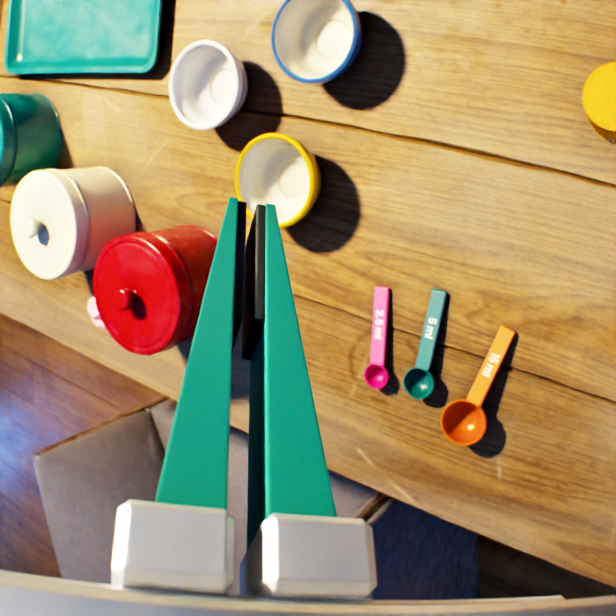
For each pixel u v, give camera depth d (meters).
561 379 0.574
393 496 0.691
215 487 0.098
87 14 0.775
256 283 0.129
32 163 0.818
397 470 0.682
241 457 1.243
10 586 0.068
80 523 1.188
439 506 0.665
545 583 1.472
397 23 0.583
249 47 0.668
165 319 0.673
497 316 0.594
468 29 0.551
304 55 0.621
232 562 0.090
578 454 0.578
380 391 0.673
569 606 0.084
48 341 2.241
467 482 0.643
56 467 1.178
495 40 0.541
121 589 0.085
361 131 0.626
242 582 0.105
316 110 0.645
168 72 0.729
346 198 0.648
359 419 0.693
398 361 0.656
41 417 2.364
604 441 0.563
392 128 0.608
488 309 0.597
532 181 0.553
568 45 0.511
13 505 2.632
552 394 0.581
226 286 0.125
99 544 1.197
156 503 0.093
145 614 0.070
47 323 0.934
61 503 1.179
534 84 0.533
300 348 0.120
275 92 0.664
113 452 1.263
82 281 0.874
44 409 2.342
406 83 0.592
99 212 0.750
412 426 0.662
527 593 1.502
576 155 0.528
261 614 0.074
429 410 0.649
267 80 0.666
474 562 1.185
